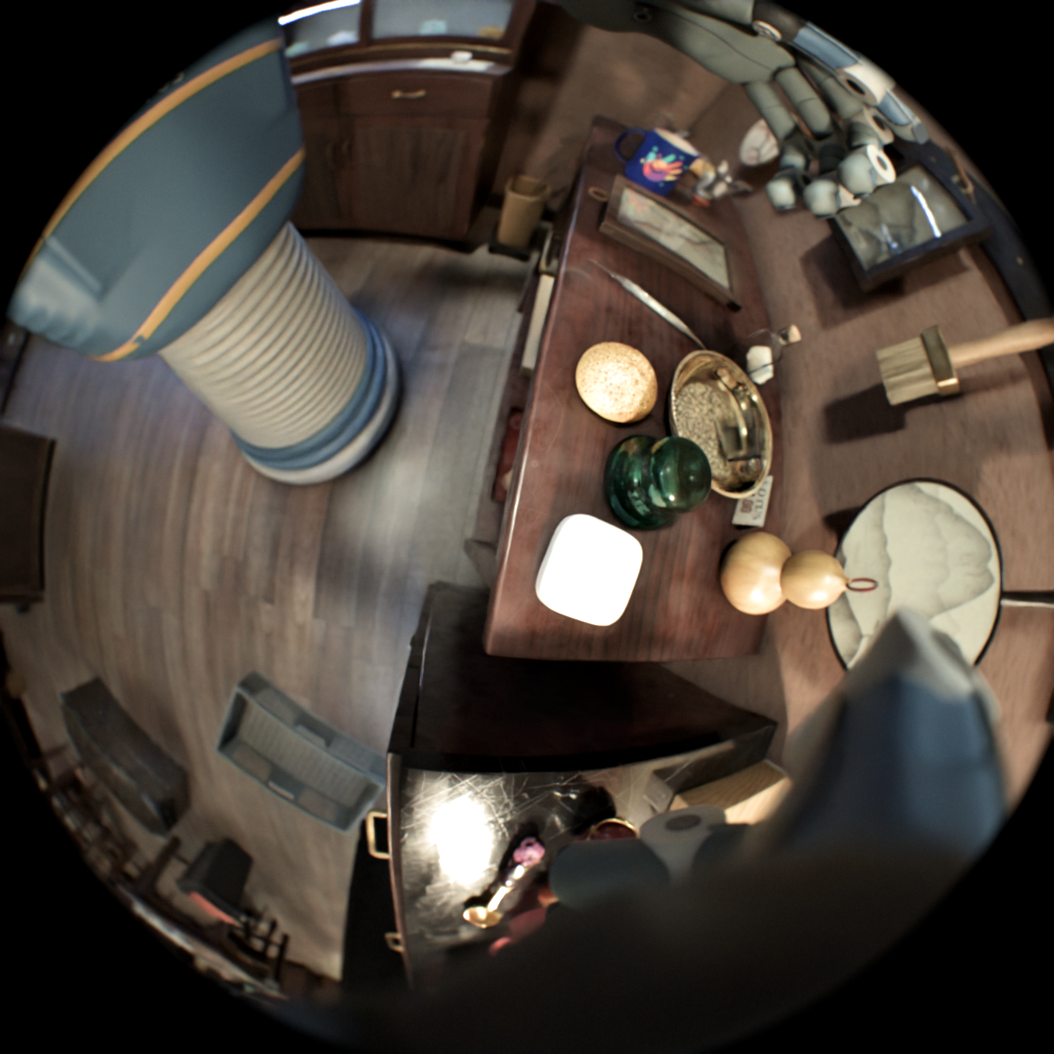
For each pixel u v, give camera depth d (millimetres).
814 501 291
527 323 855
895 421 183
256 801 705
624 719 293
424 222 836
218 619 766
